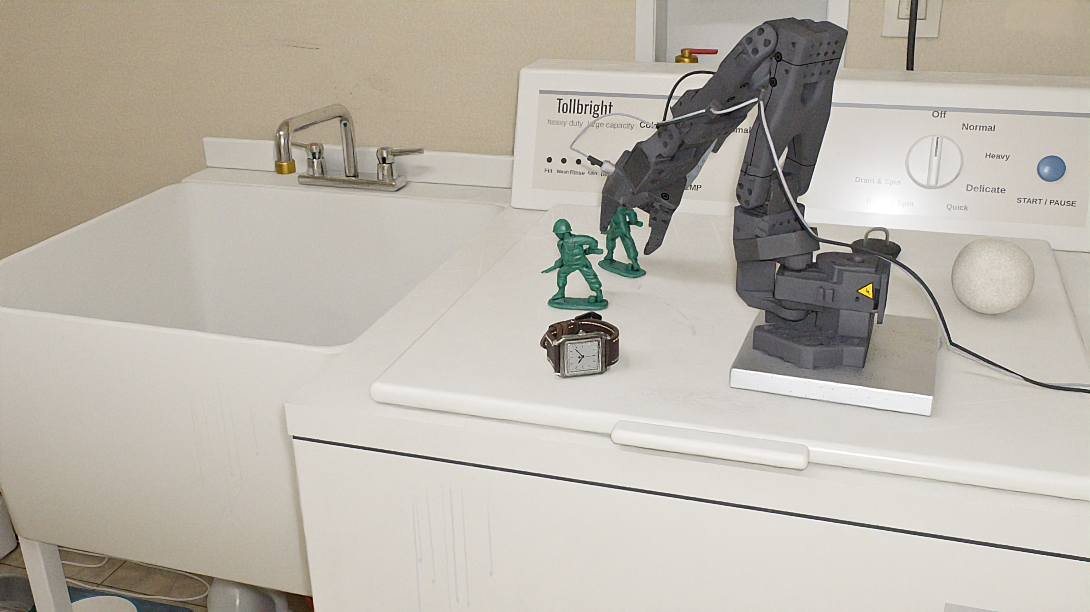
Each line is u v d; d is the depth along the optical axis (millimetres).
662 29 1510
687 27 1531
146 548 1298
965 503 707
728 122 867
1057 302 959
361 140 1676
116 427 1221
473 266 1135
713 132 873
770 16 1490
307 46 1643
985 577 723
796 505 747
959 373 833
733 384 815
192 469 1212
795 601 777
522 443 799
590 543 815
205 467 1204
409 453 836
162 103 1765
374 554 889
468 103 1595
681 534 786
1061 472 698
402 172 1636
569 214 1229
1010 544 708
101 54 1766
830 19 1387
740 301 978
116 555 1322
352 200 1586
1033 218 1140
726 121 865
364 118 1659
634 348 889
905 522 726
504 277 1048
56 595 1427
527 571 845
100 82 1788
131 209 1565
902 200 1178
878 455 728
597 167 1280
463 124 1611
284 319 1694
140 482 1249
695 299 985
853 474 738
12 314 1193
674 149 895
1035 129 1133
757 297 864
